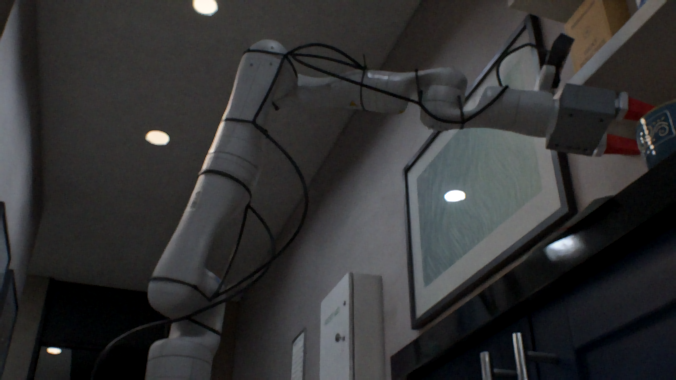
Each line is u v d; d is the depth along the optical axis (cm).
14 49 238.4
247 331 470.1
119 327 487.2
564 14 147.7
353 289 242.2
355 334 233.5
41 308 472.2
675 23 103.6
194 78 298.6
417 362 89.8
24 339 458.6
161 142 340.4
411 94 115.3
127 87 304.3
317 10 263.7
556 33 166.8
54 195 386.3
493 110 109.2
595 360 61.4
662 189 53.6
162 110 318.4
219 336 102.2
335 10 263.7
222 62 289.6
